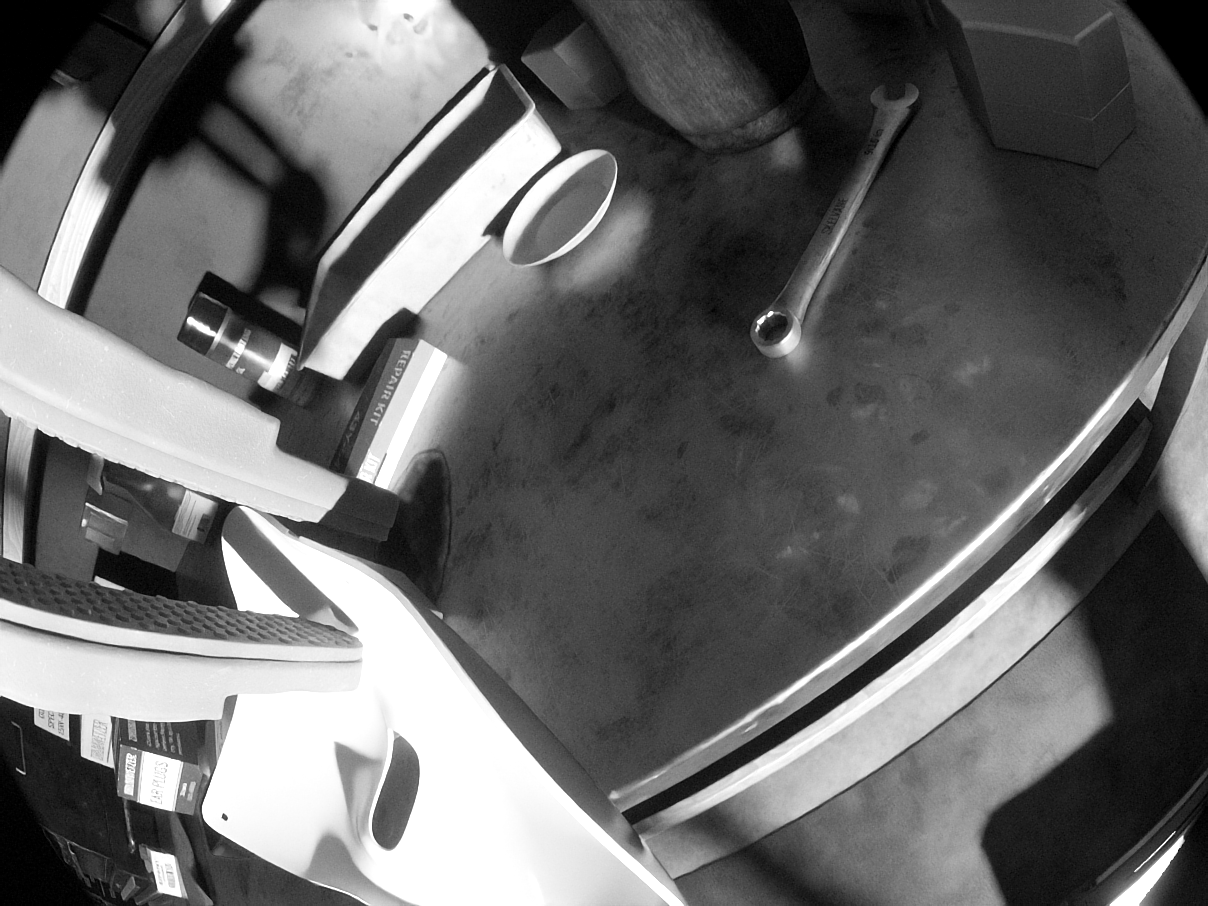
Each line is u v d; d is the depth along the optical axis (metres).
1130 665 0.628
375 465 0.451
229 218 0.620
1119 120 0.167
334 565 0.102
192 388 0.072
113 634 0.059
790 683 0.216
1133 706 0.594
